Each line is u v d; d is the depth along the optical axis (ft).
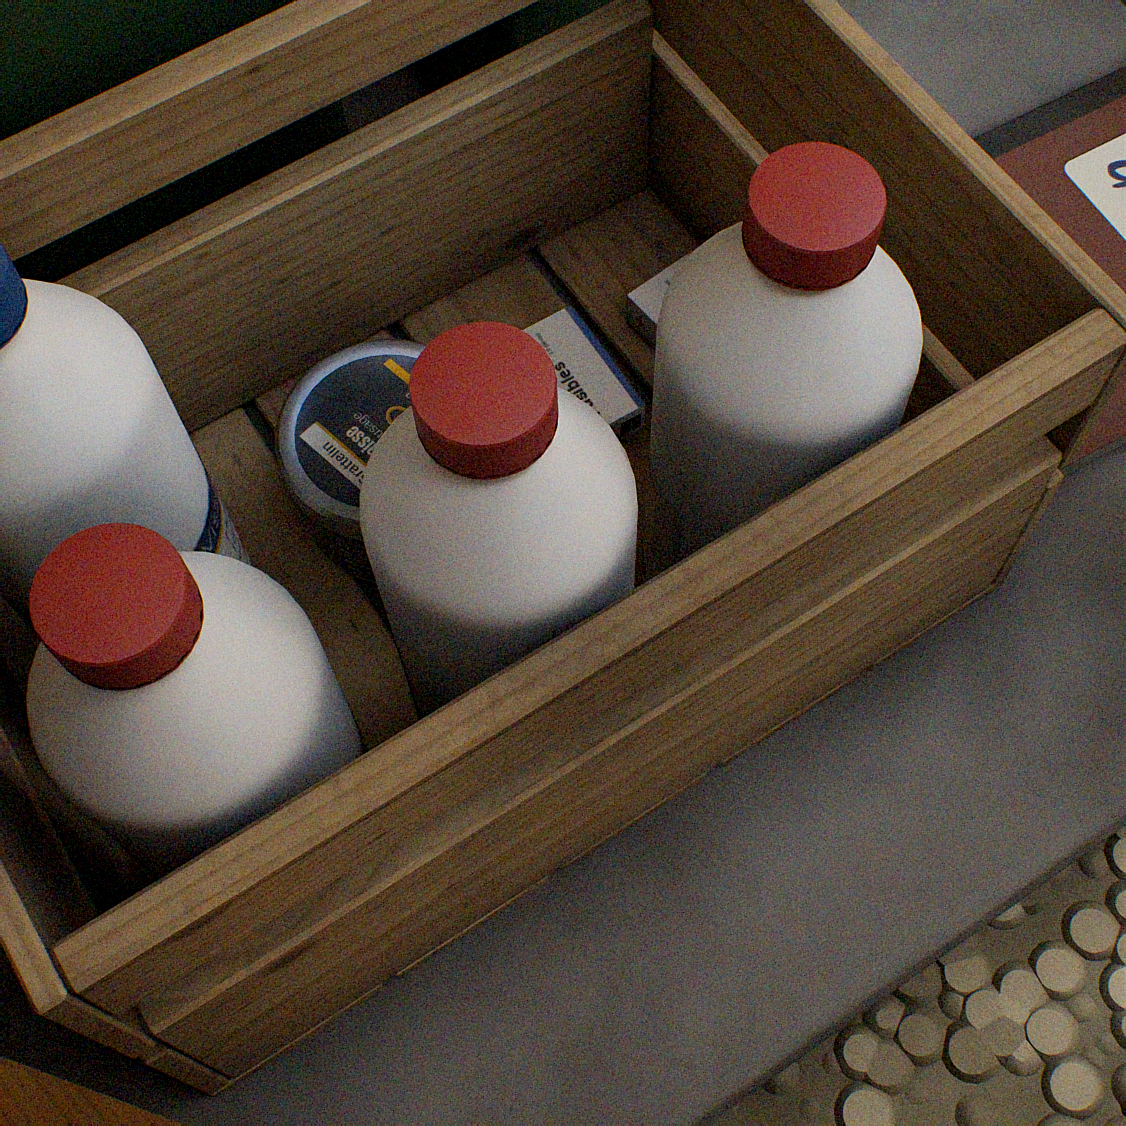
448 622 1.430
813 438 1.497
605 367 2.188
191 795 1.318
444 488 1.347
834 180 1.371
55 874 1.534
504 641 1.452
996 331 1.762
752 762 2.037
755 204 1.361
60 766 1.331
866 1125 2.158
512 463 1.298
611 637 1.409
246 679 1.312
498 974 1.922
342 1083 1.868
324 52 1.784
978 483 1.751
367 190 2.024
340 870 1.432
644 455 2.208
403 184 2.057
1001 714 2.062
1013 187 1.627
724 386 1.485
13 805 1.532
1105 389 1.644
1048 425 1.627
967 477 1.605
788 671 1.823
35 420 1.431
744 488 1.600
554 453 1.354
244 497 2.186
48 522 1.499
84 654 1.182
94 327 1.491
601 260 2.357
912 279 1.864
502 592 1.393
